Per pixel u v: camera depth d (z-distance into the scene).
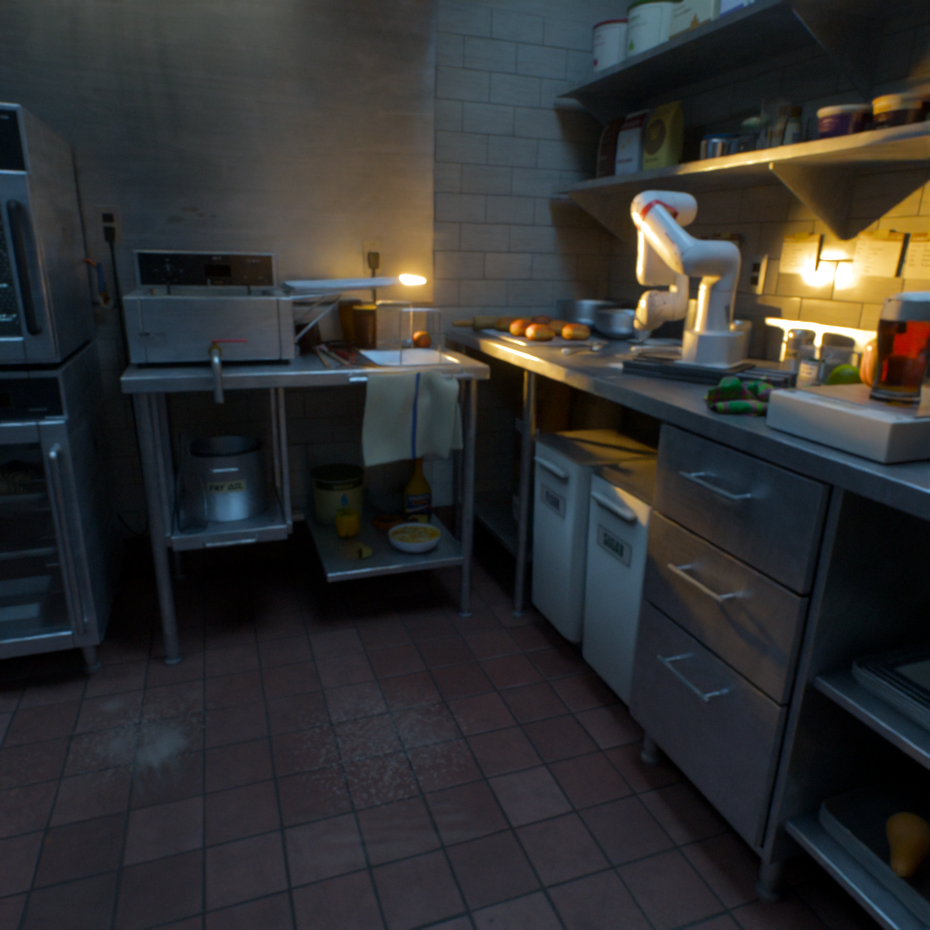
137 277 2.135
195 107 2.197
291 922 1.270
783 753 1.210
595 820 1.517
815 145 1.496
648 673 1.557
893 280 1.685
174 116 2.185
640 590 1.651
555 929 1.270
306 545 2.769
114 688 1.927
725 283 1.591
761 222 2.071
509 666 2.076
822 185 1.727
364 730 1.783
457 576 2.644
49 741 1.715
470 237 2.631
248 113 2.252
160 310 1.829
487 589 2.548
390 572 2.199
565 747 1.742
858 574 1.118
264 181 2.326
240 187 2.306
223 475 2.014
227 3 2.146
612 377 1.688
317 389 2.602
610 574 1.774
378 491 2.710
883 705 1.083
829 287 1.860
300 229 2.408
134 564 2.561
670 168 1.961
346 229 2.459
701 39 1.830
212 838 1.446
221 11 2.147
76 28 2.039
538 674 2.040
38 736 1.732
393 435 1.961
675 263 1.565
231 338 1.909
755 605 1.219
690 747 1.432
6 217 1.541
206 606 2.380
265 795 1.563
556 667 2.077
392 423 1.946
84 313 2.080
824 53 1.816
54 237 1.754
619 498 1.695
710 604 1.334
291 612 2.356
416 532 2.354
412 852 1.425
